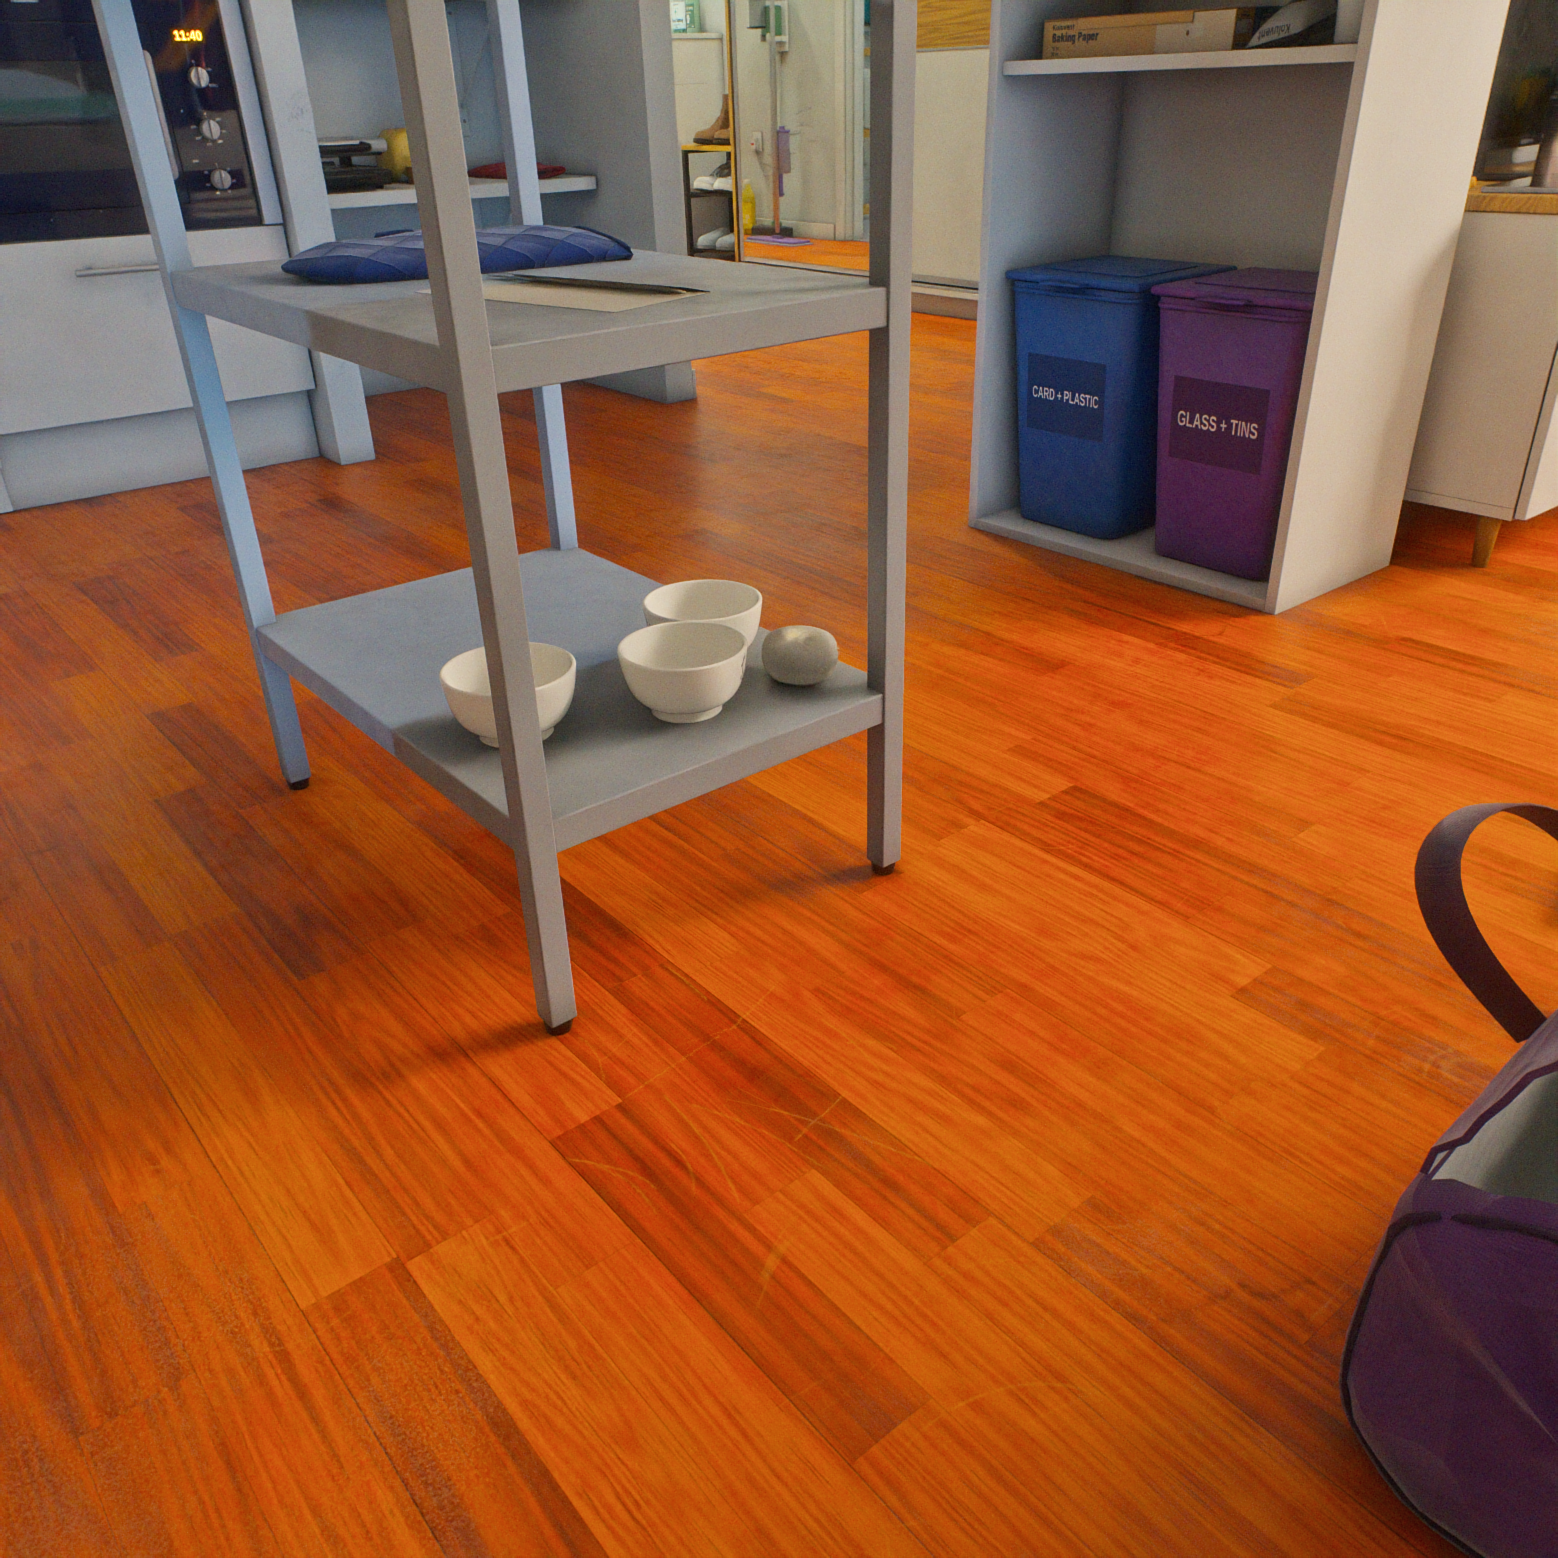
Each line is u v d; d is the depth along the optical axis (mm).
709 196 5688
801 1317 833
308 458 2835
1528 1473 635
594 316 936
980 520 2261
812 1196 923
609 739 1124
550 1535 715
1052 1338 815
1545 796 1395
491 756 1102
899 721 1218
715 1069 1044
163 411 2624
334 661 1296
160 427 2631
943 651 1792
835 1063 1046
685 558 2176
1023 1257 871
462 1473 748
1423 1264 640
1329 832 1341
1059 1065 1037
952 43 3951
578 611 1402
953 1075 1030
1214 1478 734
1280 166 1974
